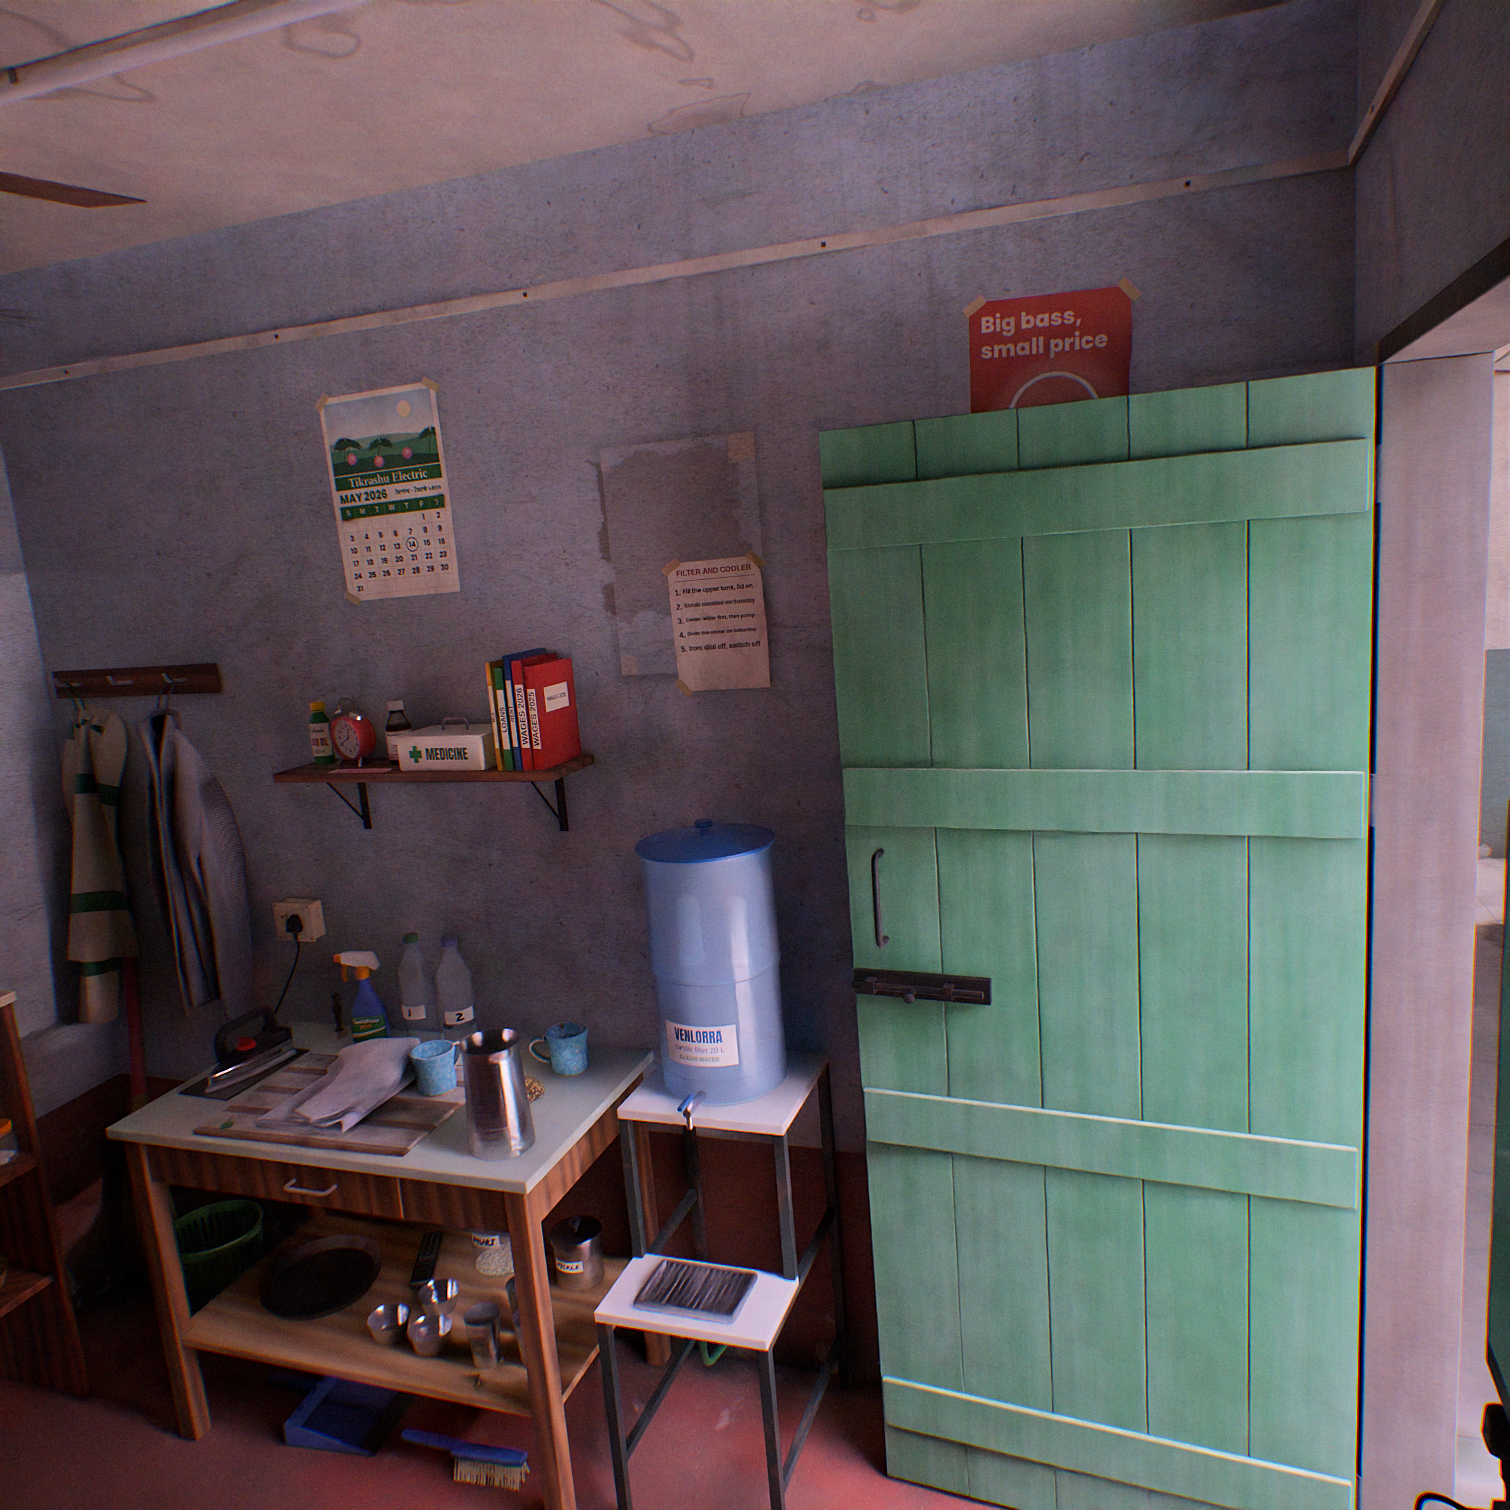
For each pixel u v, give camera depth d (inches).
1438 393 62.83
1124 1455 80.87
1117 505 68.82
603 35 68.14
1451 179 47.96
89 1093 120.79
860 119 80.78
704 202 85.49
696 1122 86.33
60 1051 117.71
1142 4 69.69
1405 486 64.20
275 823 110.50
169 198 90.62
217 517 105.71
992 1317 83.47
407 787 104.61
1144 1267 78.57
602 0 63.81
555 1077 97.34
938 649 75.39
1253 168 73.14
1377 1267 73.06
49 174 83.38
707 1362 86.95
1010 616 73.14
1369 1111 71.37
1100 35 73.74
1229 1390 77.47
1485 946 184.43
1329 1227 72.76
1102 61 75.20
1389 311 61.77
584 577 94.70
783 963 95.61
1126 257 76.99
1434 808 66.87
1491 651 220.37
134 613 111.17
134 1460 98.17
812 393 85.63
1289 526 65.93
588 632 95.56
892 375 83.48
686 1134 100.25
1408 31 53.25
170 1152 94.28
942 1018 80.41
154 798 107.70
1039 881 75.77
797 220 83.54
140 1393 106.31
